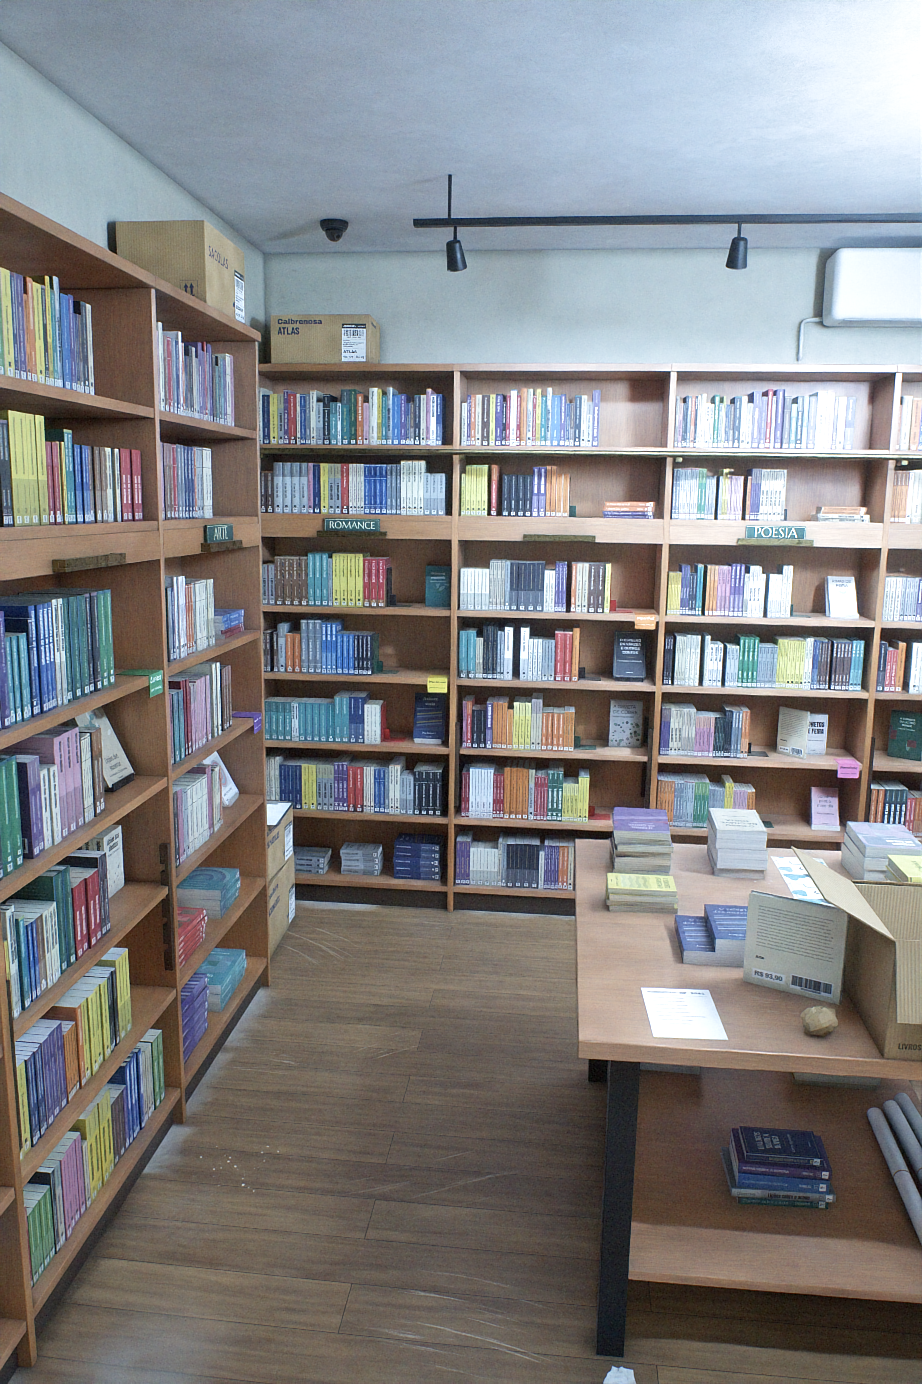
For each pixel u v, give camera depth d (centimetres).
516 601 433.3
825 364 398.5
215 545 302.0
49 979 222.8
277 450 422.5
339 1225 257.6
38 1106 219.4
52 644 220.6
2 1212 200.4
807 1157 233.6
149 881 285.8
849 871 293.8
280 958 408.7
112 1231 253.8
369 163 322.8
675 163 318.3
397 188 348.7
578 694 462.9
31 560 203.8
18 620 209.5
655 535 418.5
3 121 239.4
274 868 416.8
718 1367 215.5
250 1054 337.3
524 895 452.8
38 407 233.9
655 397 436.4
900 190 340.2
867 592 426.9
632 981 225.6
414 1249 249.6
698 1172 246.1
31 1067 216.3
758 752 444.3
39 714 216.0
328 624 444.2
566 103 271.5
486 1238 253.8
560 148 306.6
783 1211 232.4
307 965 403.0
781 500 414.0
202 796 316.8
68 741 228.3
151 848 283.9
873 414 425.6
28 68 249.2
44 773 218.9
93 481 236.9
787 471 435.7
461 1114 305.8
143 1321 225.7
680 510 418.6
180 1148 287.4
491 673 439.7
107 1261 243.6
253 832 374.2
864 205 358.3
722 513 417.4
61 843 224.4
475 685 438.5
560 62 245.8
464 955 414.0
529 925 444.3
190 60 247.0
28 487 208.1
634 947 243.0
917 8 214.6
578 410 416.6
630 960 236.0
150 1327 224.1
